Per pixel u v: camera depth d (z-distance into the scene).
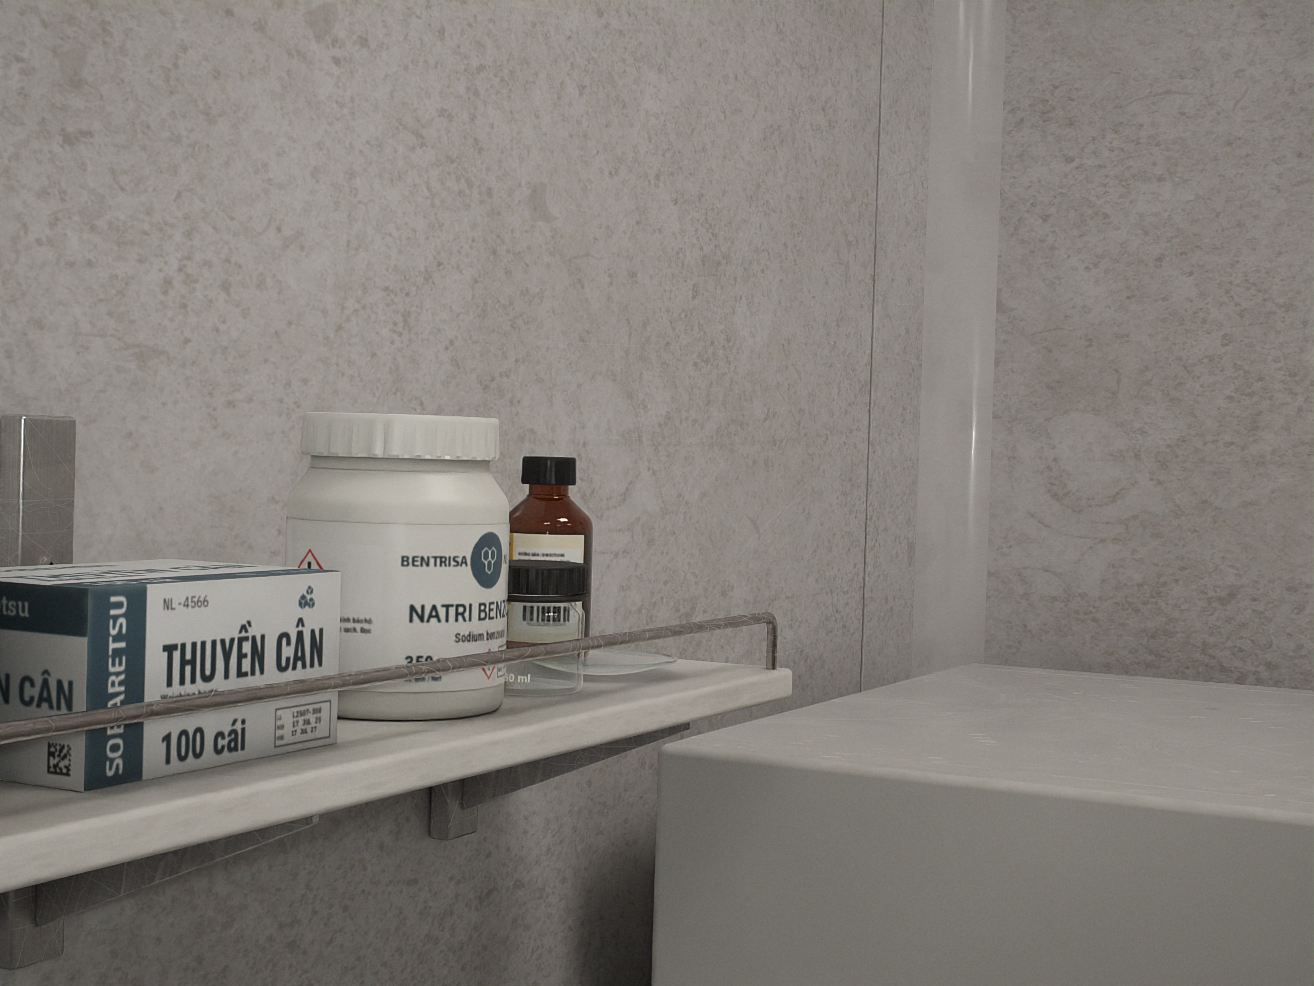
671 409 1.286
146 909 0.854
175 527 0.862
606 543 1.213
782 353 1.443
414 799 1.036
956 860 1.062
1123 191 1.680
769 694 1.002
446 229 1.043
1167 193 1.662
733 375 1.369
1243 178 1.633
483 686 0.808
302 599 0.705
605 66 1.190
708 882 1.132
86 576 0.657
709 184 1.323
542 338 1.135
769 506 1.432
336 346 0.960
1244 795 1.031
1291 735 1.267
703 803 1.133
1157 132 1.666
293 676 0.702
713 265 1.334
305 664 0.708
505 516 0.823
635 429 1.242
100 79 0.810
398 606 0.785
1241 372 1.635
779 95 1.420
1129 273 1.678
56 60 0.788
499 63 1.083
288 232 0.924
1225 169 1.640
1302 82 1.611
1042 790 1.041
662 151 1.260
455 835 1.047
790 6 1.432
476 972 1.097
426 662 0.735
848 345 1.558
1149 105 1.669
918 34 1.673
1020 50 1.721
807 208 1.474
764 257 1.408
